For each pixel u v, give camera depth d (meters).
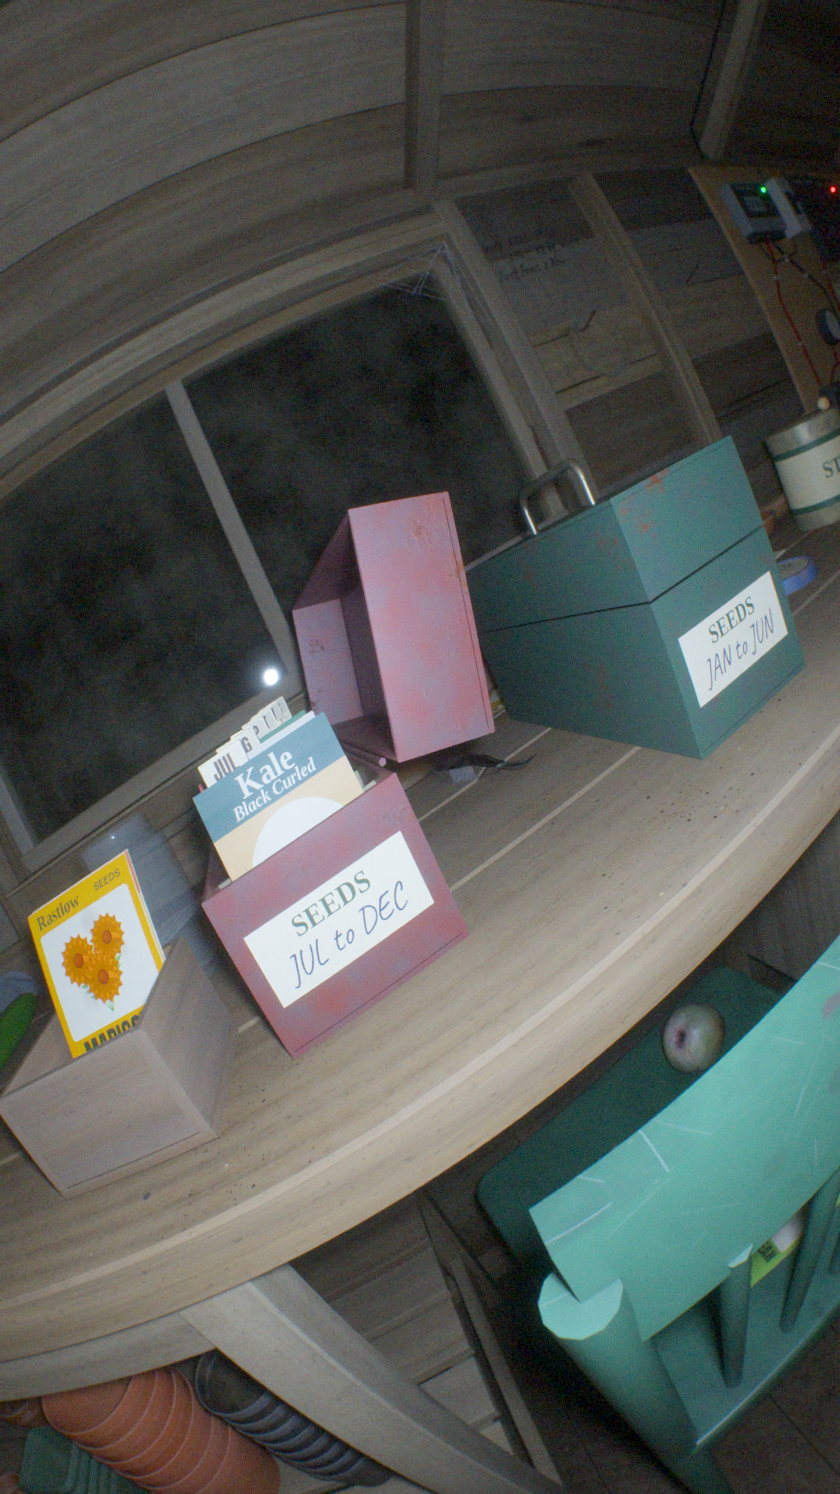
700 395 0.843
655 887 0.237
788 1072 0.132
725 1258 0.138
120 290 0.628
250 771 0.301
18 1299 0.165
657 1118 0.144
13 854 0.668
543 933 0.256
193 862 0.688
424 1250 0.616
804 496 0.565
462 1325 0.490
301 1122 0.221
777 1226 0.143
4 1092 0.222
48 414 0.619
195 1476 0.285
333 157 0.631
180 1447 0.294
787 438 0.548
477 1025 0.225
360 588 0.471
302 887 0.264
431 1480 0.249
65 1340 0.170
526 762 0.462
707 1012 0.550
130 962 0.292
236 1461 0.325
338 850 0.268
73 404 0.627
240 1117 0.242
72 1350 0.191
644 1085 0.590
